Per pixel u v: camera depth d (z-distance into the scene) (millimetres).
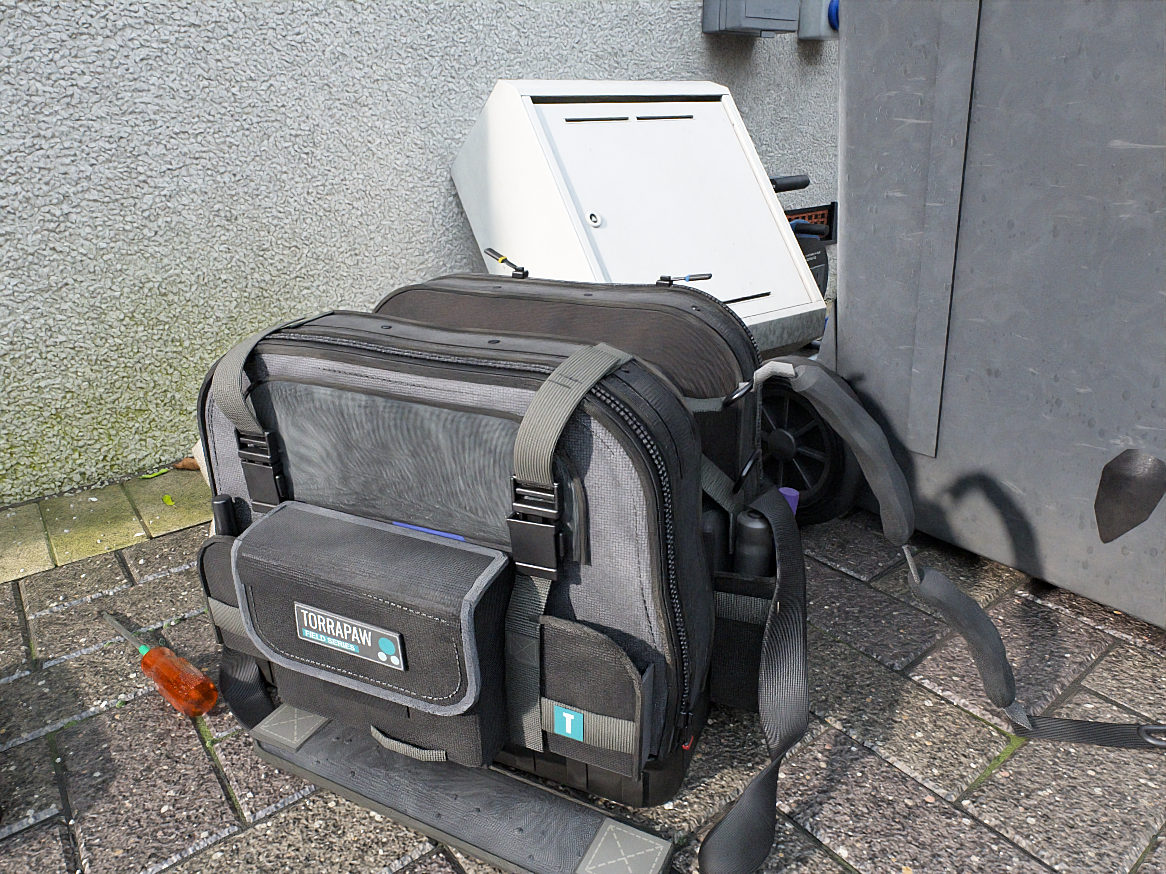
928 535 905
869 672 686
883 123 747
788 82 1699
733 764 593
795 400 870
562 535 471
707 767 591
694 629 529
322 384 517
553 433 438
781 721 545
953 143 697
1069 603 775
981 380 751
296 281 1171
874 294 812
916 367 795
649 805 549
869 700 653
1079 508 716
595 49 1375
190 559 891
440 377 481
